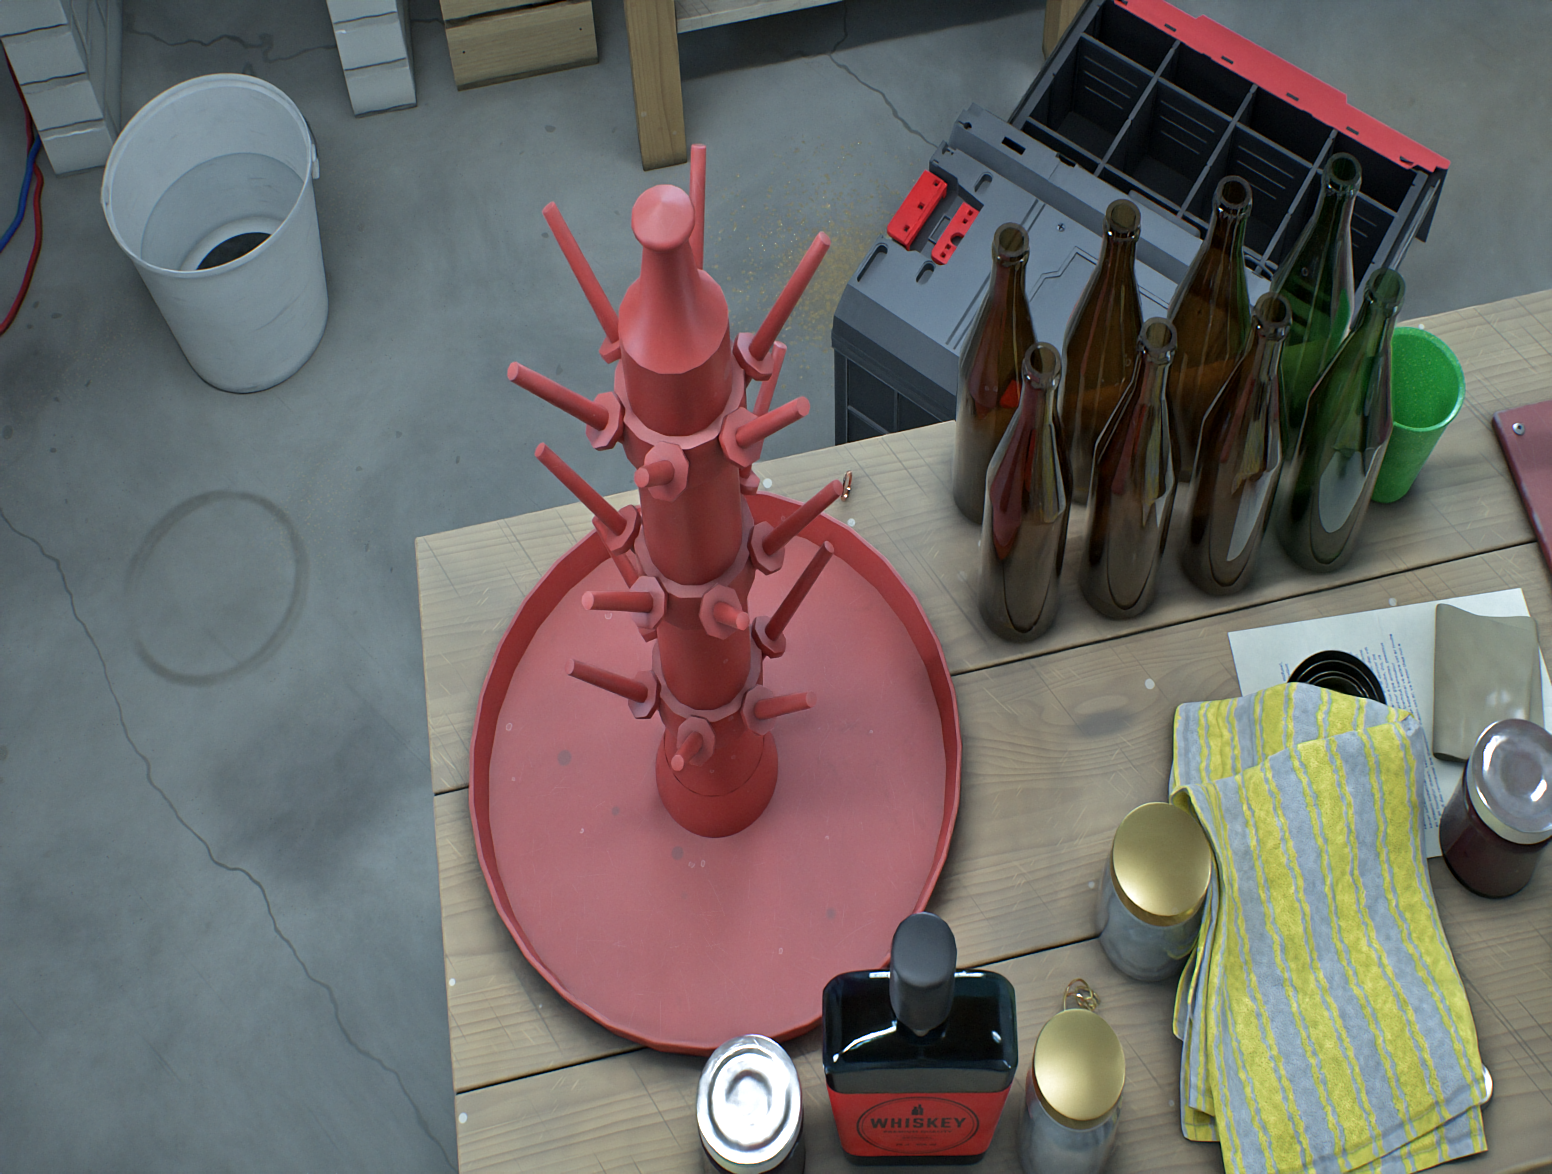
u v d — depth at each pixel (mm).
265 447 2634
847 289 2286
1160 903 1325
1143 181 2589
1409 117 2852
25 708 2458
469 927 1426
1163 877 1333
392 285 2758
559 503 2580
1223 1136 1317
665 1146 1347
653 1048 1379
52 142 2818
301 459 2624
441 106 2914
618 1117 1358
